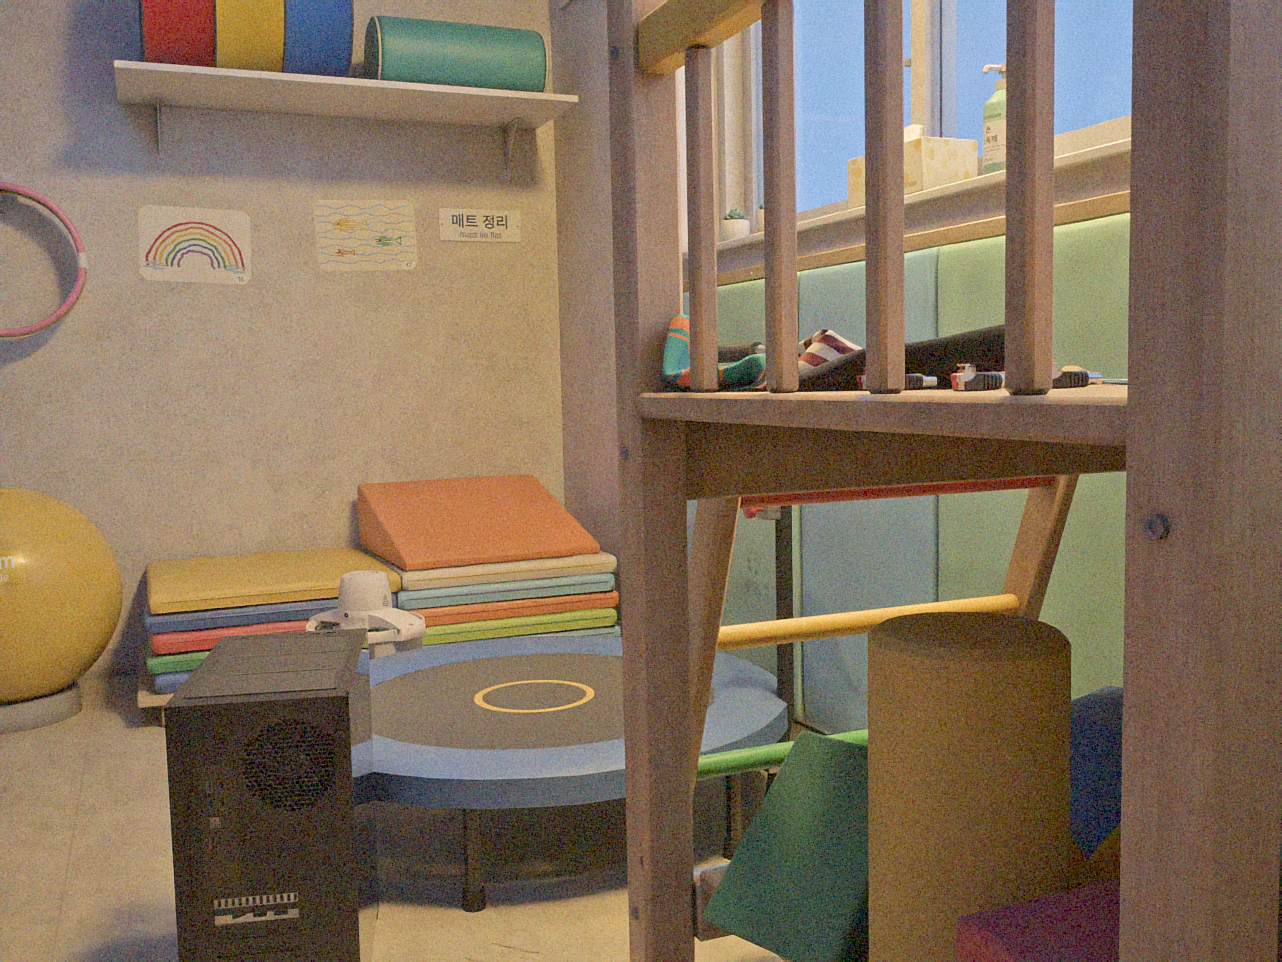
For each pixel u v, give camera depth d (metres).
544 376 3.774
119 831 2.169
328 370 3.511
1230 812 0.537
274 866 1.417
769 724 2.032
